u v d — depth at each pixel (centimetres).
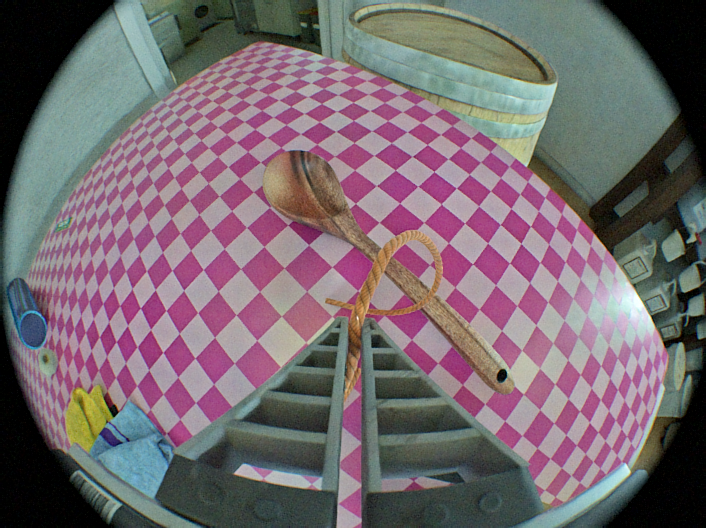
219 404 19.7
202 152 30.1
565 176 141.3
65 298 22.2
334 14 78.1
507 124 43.9
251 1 174.1
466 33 49.7
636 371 19.0
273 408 5.5
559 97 103.3
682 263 73.9
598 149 104.3
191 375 20.5
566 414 18.6
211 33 271.1
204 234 25.6
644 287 87.5
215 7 275.8
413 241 25.3
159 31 168.7
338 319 9.5
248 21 211.8
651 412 15.8
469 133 31.2
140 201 27.7
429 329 22.4
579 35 57.8
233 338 21.9
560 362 20.8
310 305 23.1
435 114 32.3
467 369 21.1
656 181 64.7
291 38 214.8
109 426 14.8
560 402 19.2
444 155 29.4
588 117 95.6
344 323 9.3
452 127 31.4
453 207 26.7
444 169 28.6
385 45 38.0
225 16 292.7
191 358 21.1
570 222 26.7
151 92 49.6
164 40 188.6
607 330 21.6
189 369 20.7
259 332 22.2
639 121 63.3
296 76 36.3
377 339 8.7
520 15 75.8
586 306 22.8
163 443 16.5
